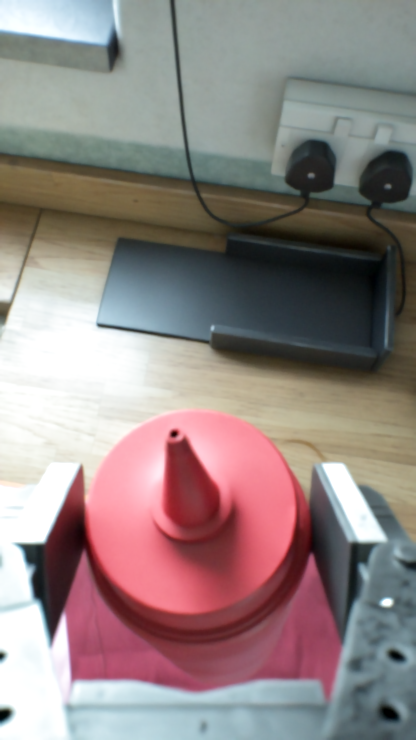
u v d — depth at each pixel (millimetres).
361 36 500
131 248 724
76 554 134
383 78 533
